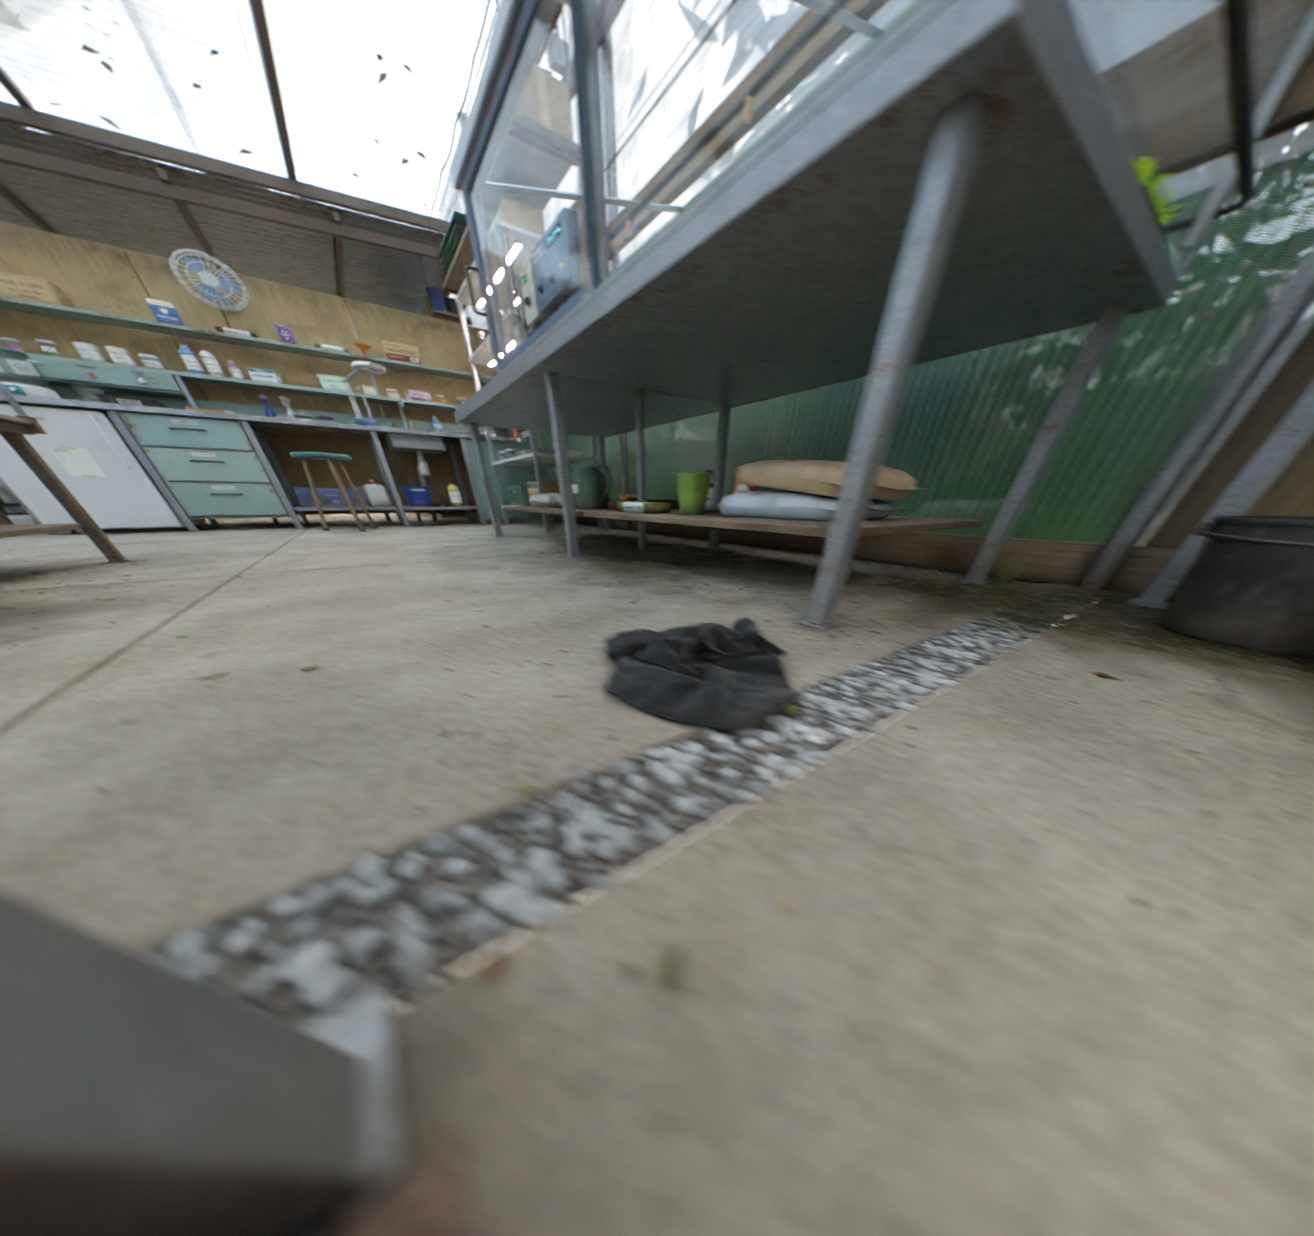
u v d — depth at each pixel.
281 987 0.189
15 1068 0.064
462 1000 0.182
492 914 0.221
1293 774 0.337
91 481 2.213
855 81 0.394
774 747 0.375
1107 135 0.437
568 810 0.295
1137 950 0.204
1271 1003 0.183
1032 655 0.593
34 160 2.052
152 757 0.349
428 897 0.228
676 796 0.313
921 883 0.239
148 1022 0.087
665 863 0.251
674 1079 0.157
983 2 0.318
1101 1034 0.172
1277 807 0.300
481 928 0.212
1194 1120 0.148
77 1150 0.068
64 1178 0.068
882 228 0.555
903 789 0.316
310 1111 0.121
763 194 0.497
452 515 4.975
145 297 2.280
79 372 2.235
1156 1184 0.134
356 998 0.185
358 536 2.290
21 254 2.102
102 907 0.222
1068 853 0.260
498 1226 0.125
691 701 0.432
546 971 0.193
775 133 0.464
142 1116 0.078
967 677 0.520
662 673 0.480
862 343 0.963
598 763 0.345
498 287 2.390
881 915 0.220
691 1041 0.169
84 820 0.281
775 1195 0.131
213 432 2.366
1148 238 0.601
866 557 1.512
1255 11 0.620
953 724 0.409
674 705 0.433
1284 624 0.592
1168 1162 0.138
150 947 0.203
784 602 0.888
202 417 2.325
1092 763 0.349
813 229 0.558
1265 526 0.579
